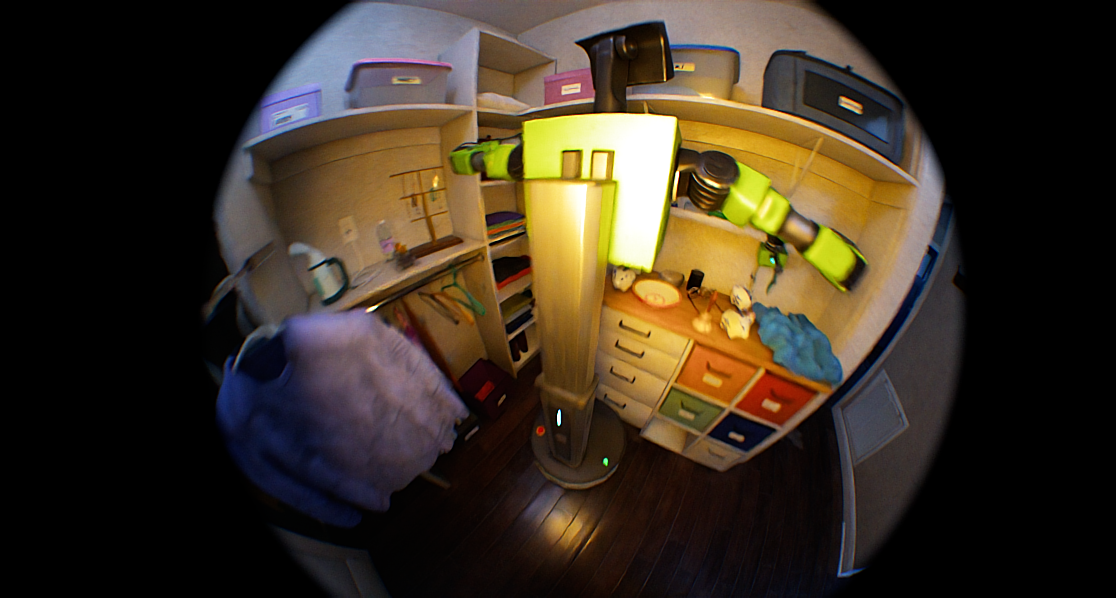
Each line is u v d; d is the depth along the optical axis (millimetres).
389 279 668
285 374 172
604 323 980
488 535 738
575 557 694
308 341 212
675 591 501
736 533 698
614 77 286
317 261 437
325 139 354
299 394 196
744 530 699
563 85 658
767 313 765
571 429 646
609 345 1031
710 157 309
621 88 312
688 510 870
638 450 1203
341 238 621
